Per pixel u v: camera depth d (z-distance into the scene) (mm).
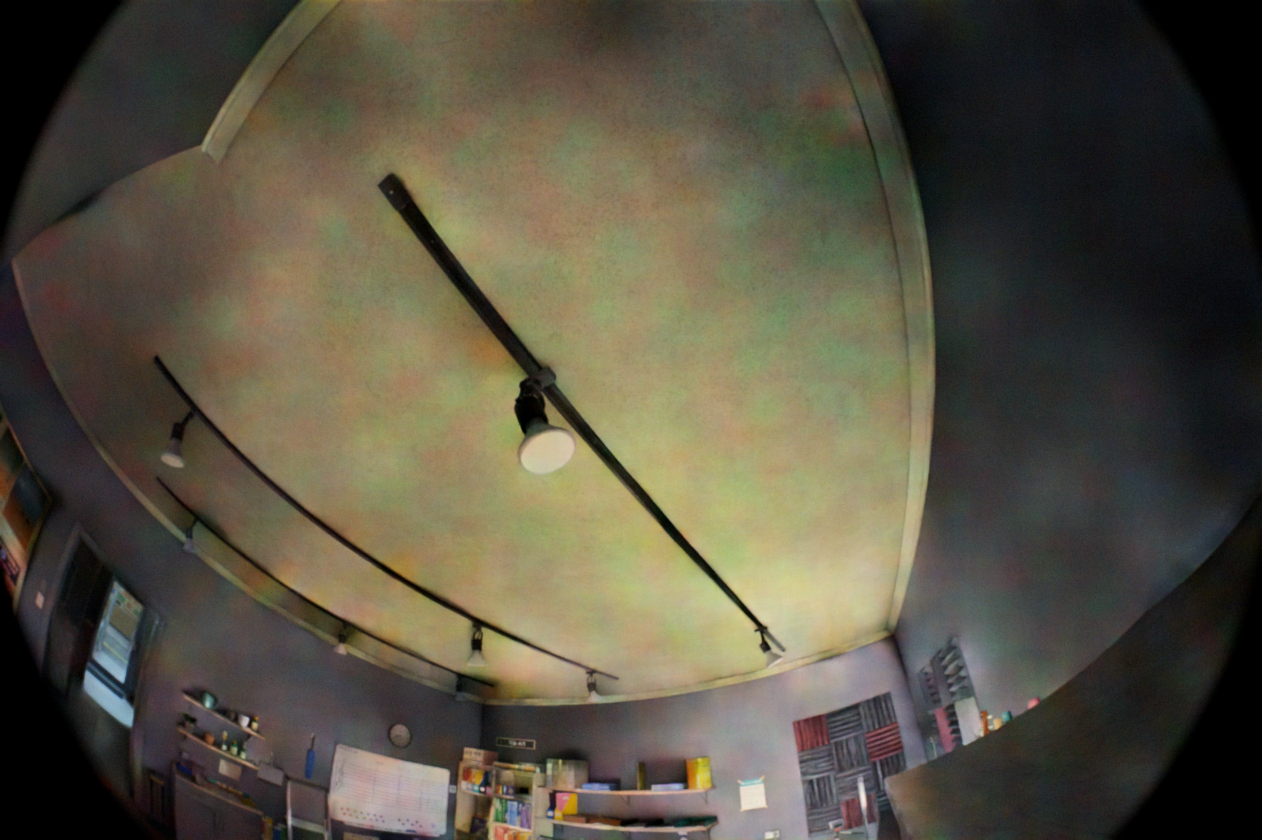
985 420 694
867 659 2689
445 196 679
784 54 516
